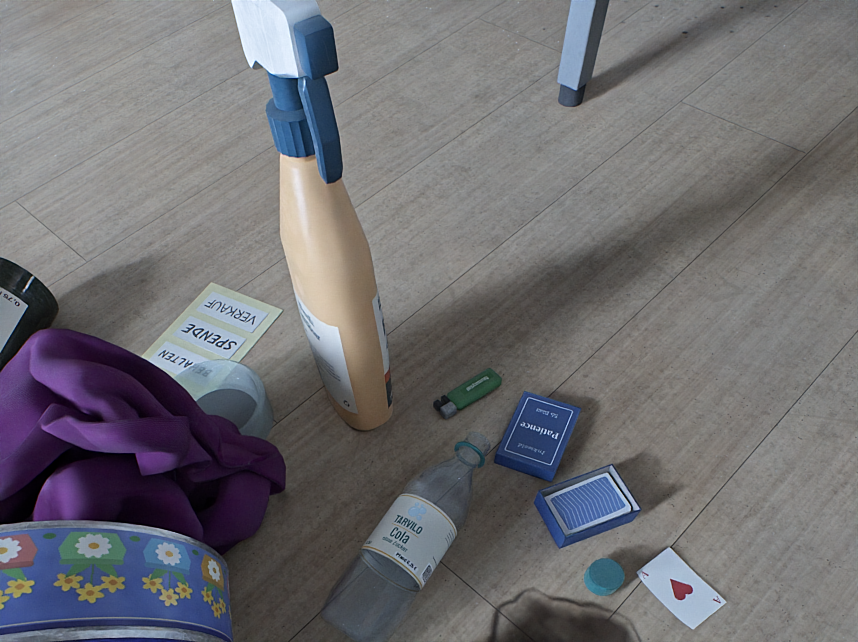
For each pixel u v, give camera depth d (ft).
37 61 2.505
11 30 2.635
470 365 1.656
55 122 2.296
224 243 1.935
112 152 2.189
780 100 2.111
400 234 1.908
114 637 0.846
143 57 2.473
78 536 0.892
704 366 1.612
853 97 2.097
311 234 1.019
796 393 1.558
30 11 2.703
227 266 1.886
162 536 0.986
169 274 1.884
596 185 1.962
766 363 1.606
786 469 1.461
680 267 1.779
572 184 1.971
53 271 1.920
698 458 1.487
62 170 2.157
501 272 1.809
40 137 2.257
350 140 2.143
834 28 2.293
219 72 2.390
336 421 1.596
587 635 1.303
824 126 2.035
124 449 0.965
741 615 1.308
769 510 1.415
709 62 2.237
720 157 1.992
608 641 1.295
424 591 1.371
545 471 1.442
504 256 1.839
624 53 2.294
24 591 0.823
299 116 0.867
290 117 0.867
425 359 1.675
